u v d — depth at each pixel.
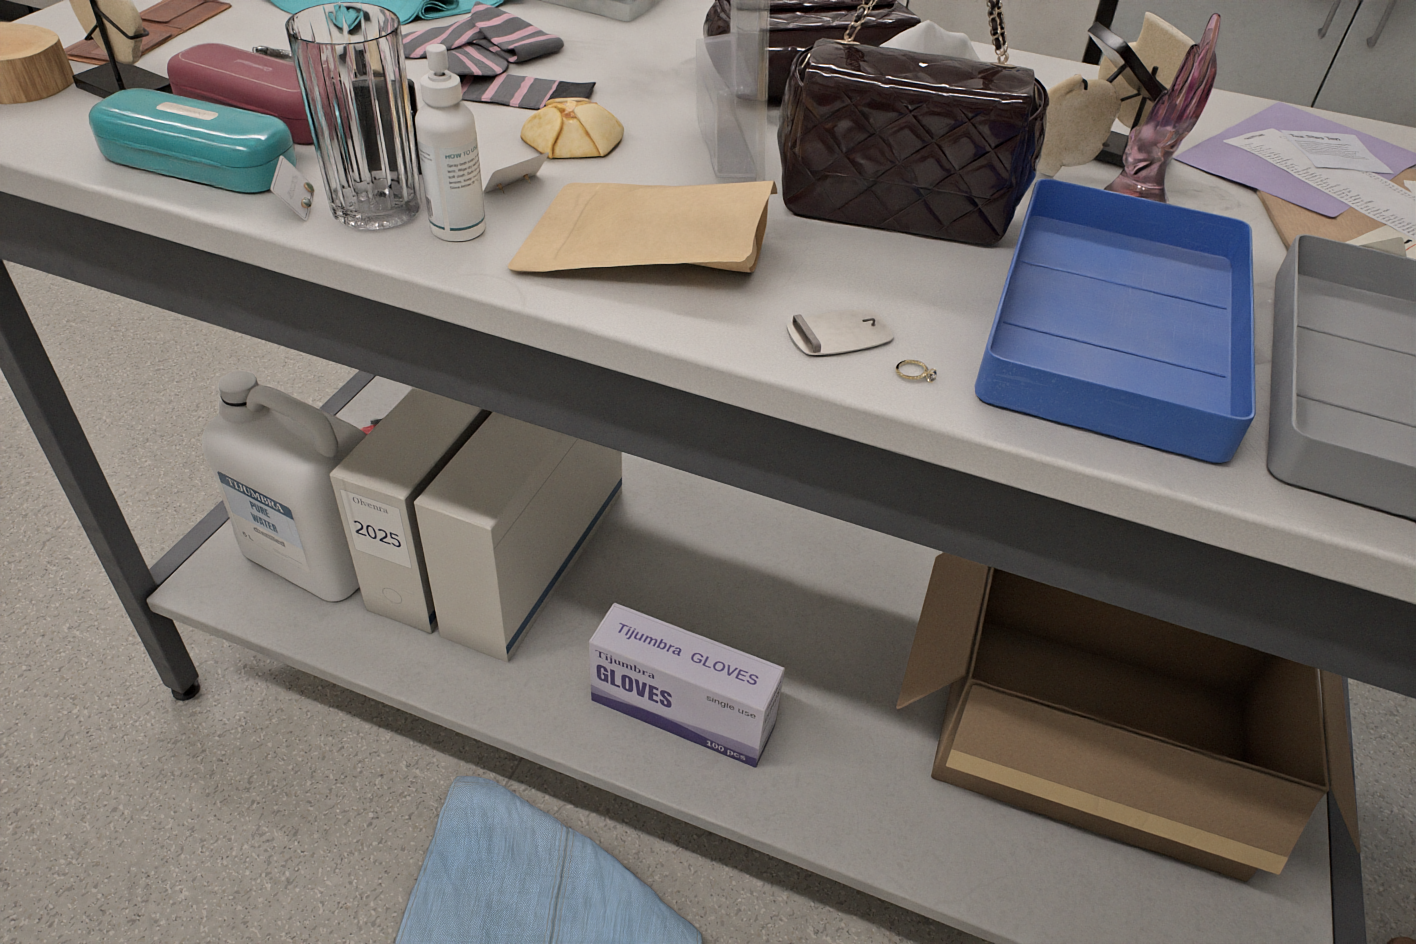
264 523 1.336
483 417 1.325
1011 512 0.744
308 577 1.365
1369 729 1.605
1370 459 0.617
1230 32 1.977
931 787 1.242
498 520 1.179
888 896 1.156
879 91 0.765
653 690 1.231
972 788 1.236
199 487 1.843
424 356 0.869
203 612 1.371
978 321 0.763
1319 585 0.687
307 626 1.363
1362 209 0.907
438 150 0.750
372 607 1.375
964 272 0.810
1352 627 0.698
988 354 0.670
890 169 0.802
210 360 2.098
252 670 1.576
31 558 1.708
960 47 1.047
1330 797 1.261
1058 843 1.199
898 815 1.214
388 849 1.386
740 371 0.707
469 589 1.261
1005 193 0.801
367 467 1.226
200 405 1.999
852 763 1.260
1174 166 0.958
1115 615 1.332
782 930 1.336
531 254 0.787
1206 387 0.710
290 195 0.810
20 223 0.957
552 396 0.842
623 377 0.800
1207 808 1.082
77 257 0.958
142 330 2.156
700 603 1.426
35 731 1.483
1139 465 0.658
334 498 1.291
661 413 0.809
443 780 1.462
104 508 1.271
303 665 1.330
